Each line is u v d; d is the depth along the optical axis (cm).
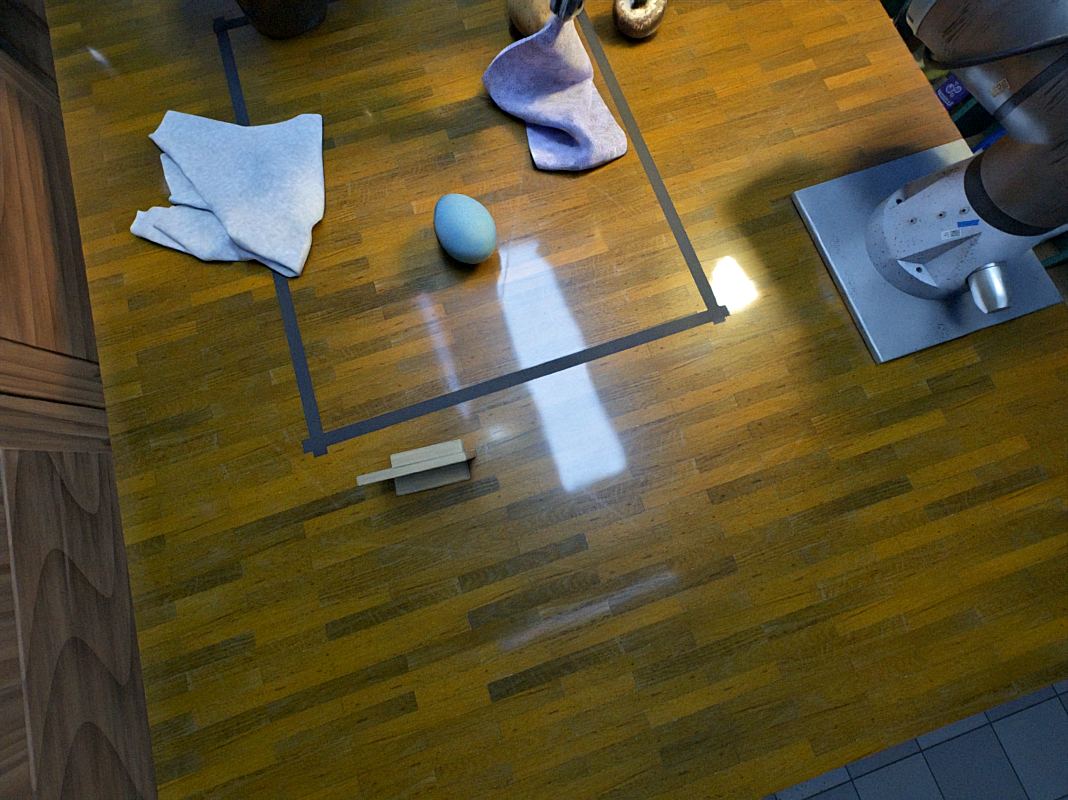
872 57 47.8
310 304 42.3
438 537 37.9
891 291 41.4
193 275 42.9
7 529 37.1
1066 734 102.4
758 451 39.3
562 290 42.5
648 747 34.6
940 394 40.3
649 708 35.2
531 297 42.3
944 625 36.4
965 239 35.6
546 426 39.8
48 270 48.4
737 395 40.3
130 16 49.2
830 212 43.1
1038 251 118.2
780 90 47.0
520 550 37.6
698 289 42.4
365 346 41.4
